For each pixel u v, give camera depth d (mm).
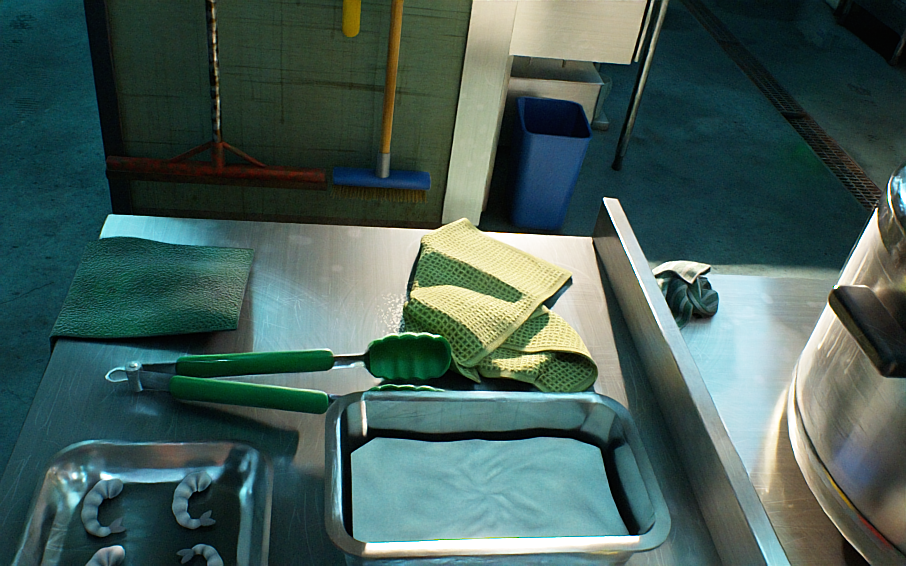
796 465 868
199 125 2155
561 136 2419
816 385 803
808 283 1142
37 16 3425
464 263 952
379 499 674
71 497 665
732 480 693
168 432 733
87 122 2803
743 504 675
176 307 836
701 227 2775
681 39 4201
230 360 773
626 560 661
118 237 925
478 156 2286
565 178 2515
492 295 929
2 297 2076
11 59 3094
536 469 718
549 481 712
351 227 1019
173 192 2266
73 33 3341
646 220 2766
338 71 2104
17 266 2176
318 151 2236
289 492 700
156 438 727
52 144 2666
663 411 828
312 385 801
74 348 799
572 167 2491
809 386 818
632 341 915
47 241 2274
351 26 1921
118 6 1952
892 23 4231
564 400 736
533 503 691
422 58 2106
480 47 2096
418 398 715
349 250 982
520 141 2487
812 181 3145
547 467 721
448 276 942
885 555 722
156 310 834
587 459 732
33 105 2847
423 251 971
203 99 2113
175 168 2124
